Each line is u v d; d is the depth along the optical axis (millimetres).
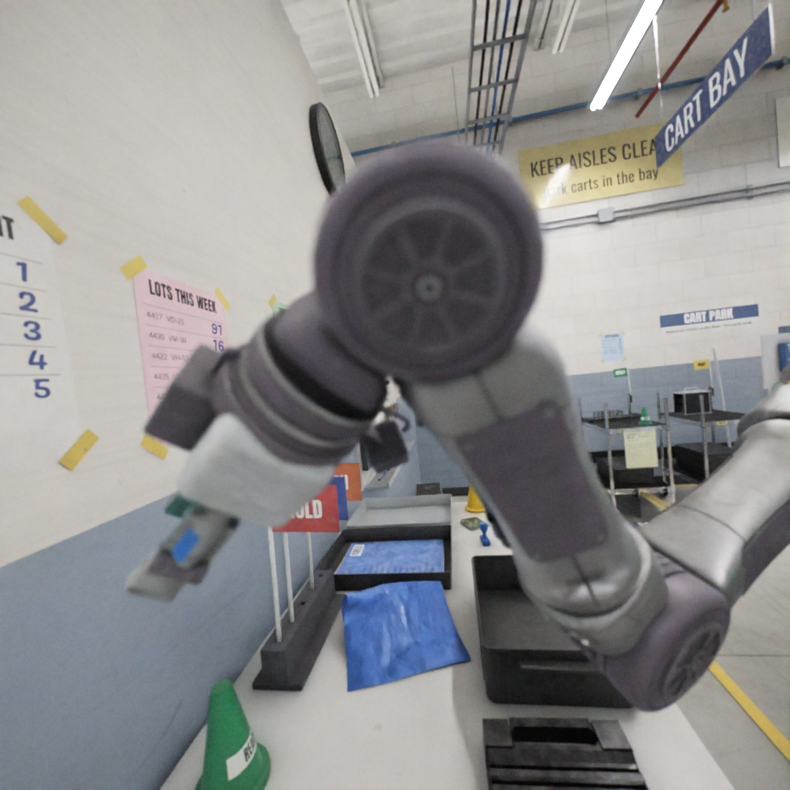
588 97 3535
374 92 3340
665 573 246
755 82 3312
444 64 3727
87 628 419
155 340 556
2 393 361
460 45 3514
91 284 465
